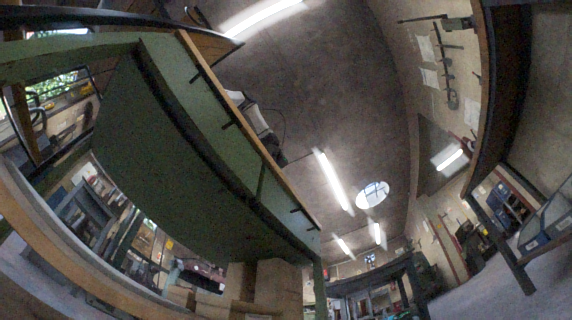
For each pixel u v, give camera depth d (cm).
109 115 23.2
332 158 258.1
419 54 107.4
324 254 457.1
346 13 141.3
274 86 201.9
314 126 230.3
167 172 31.4
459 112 85.6
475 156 42.0
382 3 102.9
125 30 23.8
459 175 276.7
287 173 275.3
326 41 166.7
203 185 32.7
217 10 141.5
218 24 153.5
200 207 37.0
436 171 274.1
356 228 373.5
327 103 211.8
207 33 46.7
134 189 36.2
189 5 130.6
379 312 251.6
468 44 39.4
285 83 199.5
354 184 288.1
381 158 256.4
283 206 46.2
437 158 253.7
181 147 27.8
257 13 148.1
